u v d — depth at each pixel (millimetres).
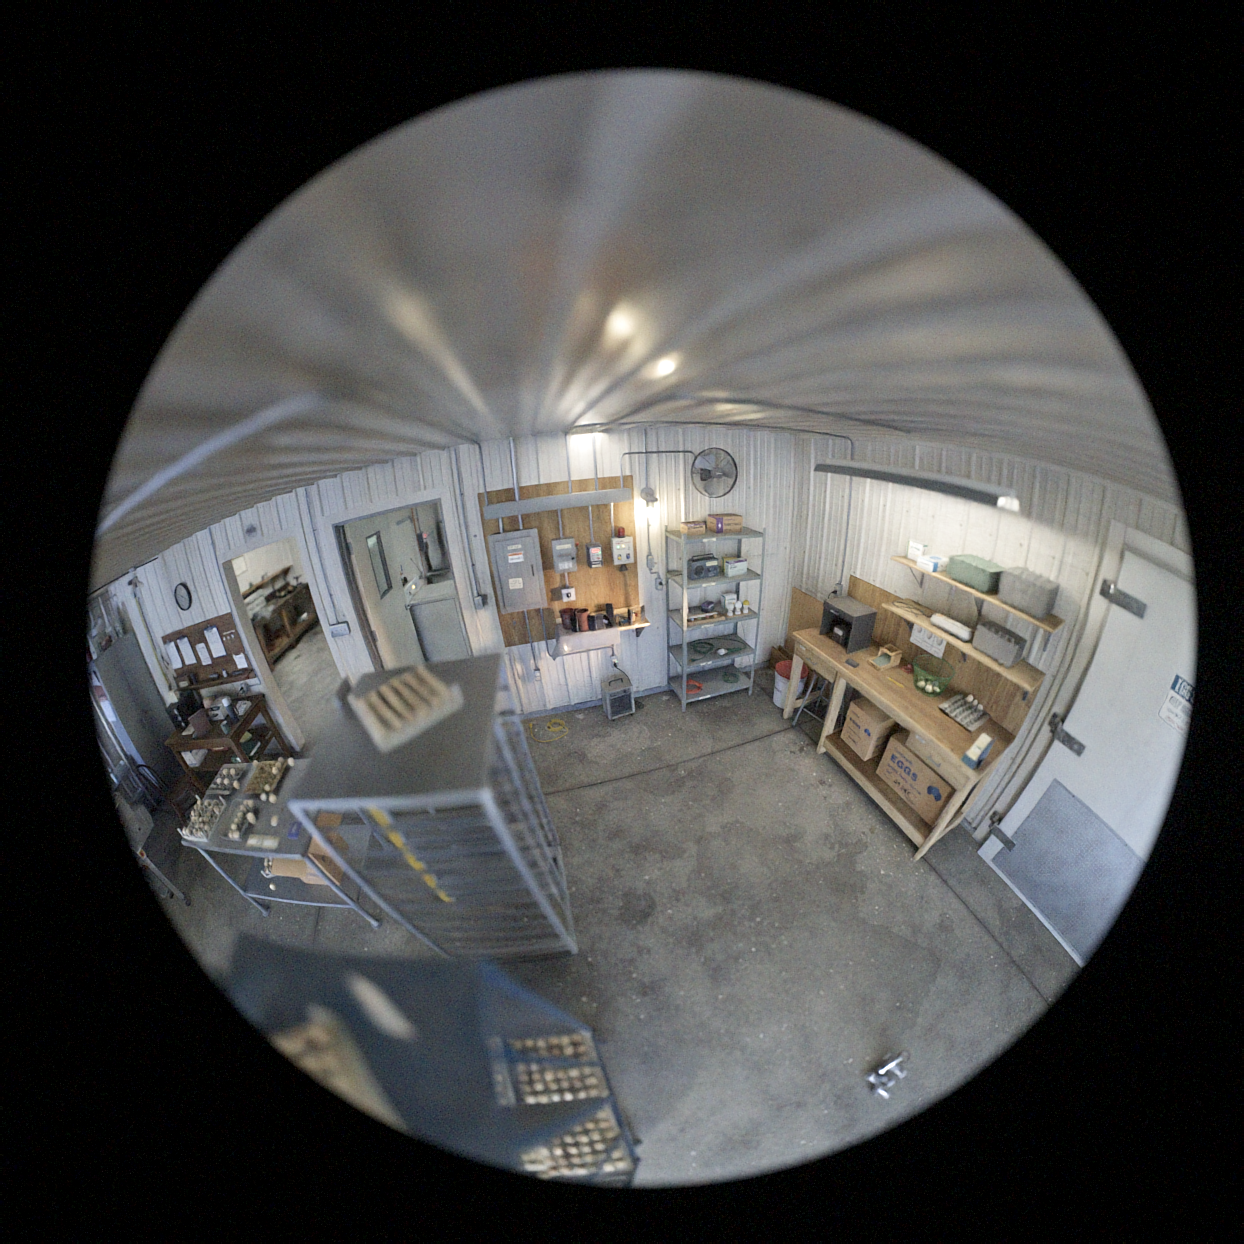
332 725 992
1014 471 1298
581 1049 817
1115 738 759
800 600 3527
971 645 1644
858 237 176
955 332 309
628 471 2790
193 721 1624
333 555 2292
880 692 2082
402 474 2281
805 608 3461
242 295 104
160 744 1646
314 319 217
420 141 59
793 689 3092
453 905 1032
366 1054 212
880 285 261
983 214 68
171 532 970
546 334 506
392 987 349
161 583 1568
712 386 1060
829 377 749
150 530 632
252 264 79
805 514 3294
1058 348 189
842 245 197
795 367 737
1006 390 450
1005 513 1436
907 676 2200
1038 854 1113
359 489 2201
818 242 210
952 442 1566
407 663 3409
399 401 729
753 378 911
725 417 2026
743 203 170
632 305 415
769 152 100
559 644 2842
